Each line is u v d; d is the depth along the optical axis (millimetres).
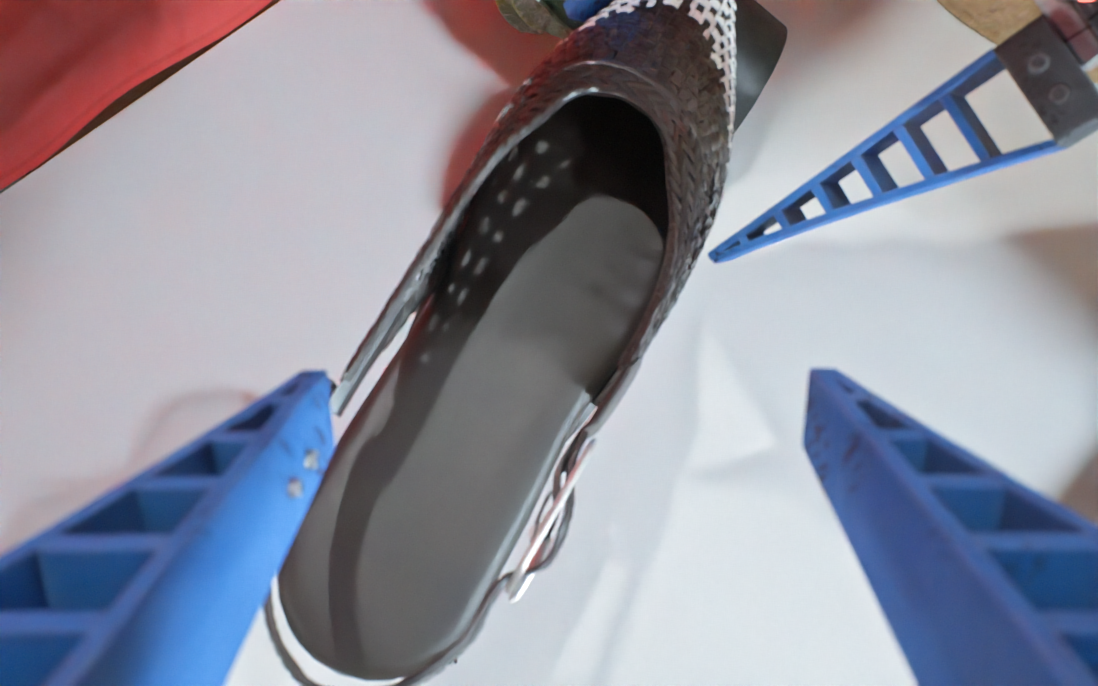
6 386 452
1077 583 85
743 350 492
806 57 550
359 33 527
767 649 448
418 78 522
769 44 458
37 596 86
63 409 451
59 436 447
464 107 520
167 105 503
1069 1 208
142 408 455
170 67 785
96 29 455
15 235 474
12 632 73
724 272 505
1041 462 489
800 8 560
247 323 472
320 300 479
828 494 125
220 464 112
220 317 471
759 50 456
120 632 73
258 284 478
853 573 463
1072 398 501
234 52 516
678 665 442
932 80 554
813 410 132
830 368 133
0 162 466
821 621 454
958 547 84
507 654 436
